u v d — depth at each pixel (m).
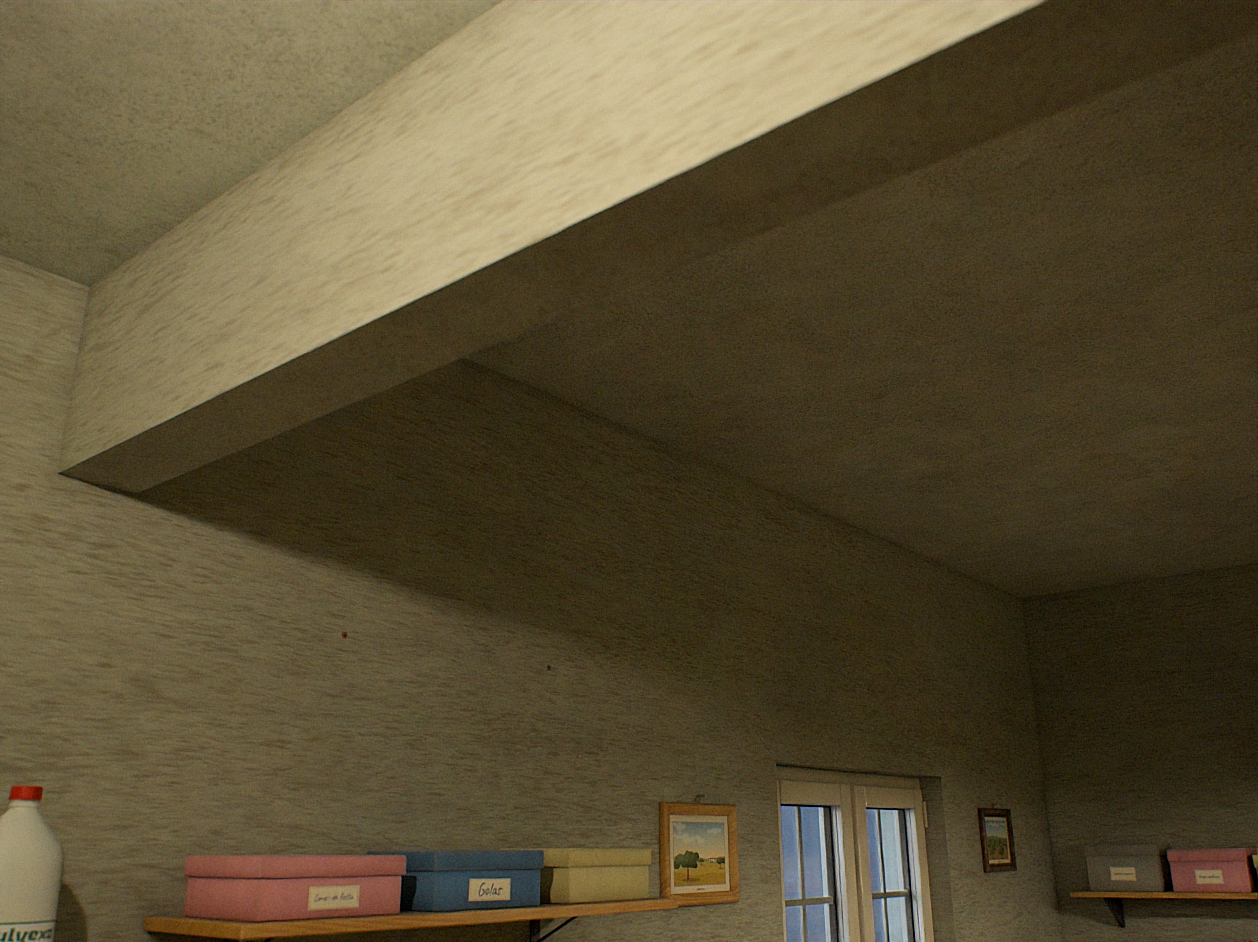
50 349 1.570
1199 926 3.756
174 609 1.633
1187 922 3.783
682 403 2.472
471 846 1.974
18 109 1.238
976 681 3.914
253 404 1.304
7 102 1.225
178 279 1.430
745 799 2.661
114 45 1.140
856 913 3.047
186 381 1.340
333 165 1.231
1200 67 1.402
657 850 2.368
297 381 1.240
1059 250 1.841
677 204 0.903
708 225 0.934
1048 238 1.804
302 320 1.189
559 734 2.211
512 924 2.008
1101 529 3.485
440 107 1.114
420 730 1.942
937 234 1.792
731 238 0.954
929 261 1.875
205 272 1.381
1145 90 1.446
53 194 1.401
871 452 2.787
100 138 1.291
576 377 2.332
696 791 2.518
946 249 1.837
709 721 2.615
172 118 1.258
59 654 1.489
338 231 1.186
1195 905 3.780
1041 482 3.027
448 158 1.080
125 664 1.557
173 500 1.669
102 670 1.530
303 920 1.424
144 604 1.598
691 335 2.143
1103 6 0.688
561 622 2.288
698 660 2.634
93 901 1.452
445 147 1.089
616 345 2.184
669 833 2.392
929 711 3.561
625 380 2.348
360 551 1.924
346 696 1.837
